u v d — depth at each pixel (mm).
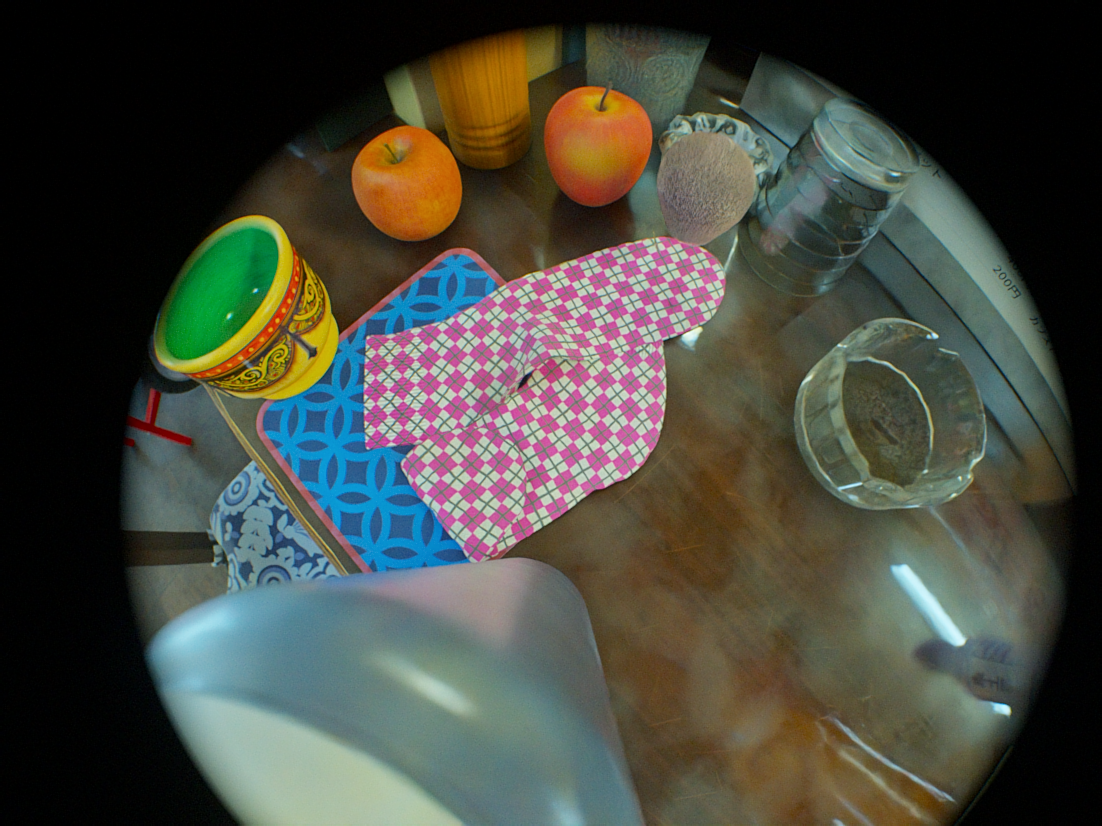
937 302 274
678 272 259
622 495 243
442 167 211
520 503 227
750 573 243
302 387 227
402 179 202
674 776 227
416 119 254
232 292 212
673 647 235
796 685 237
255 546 495
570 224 261
